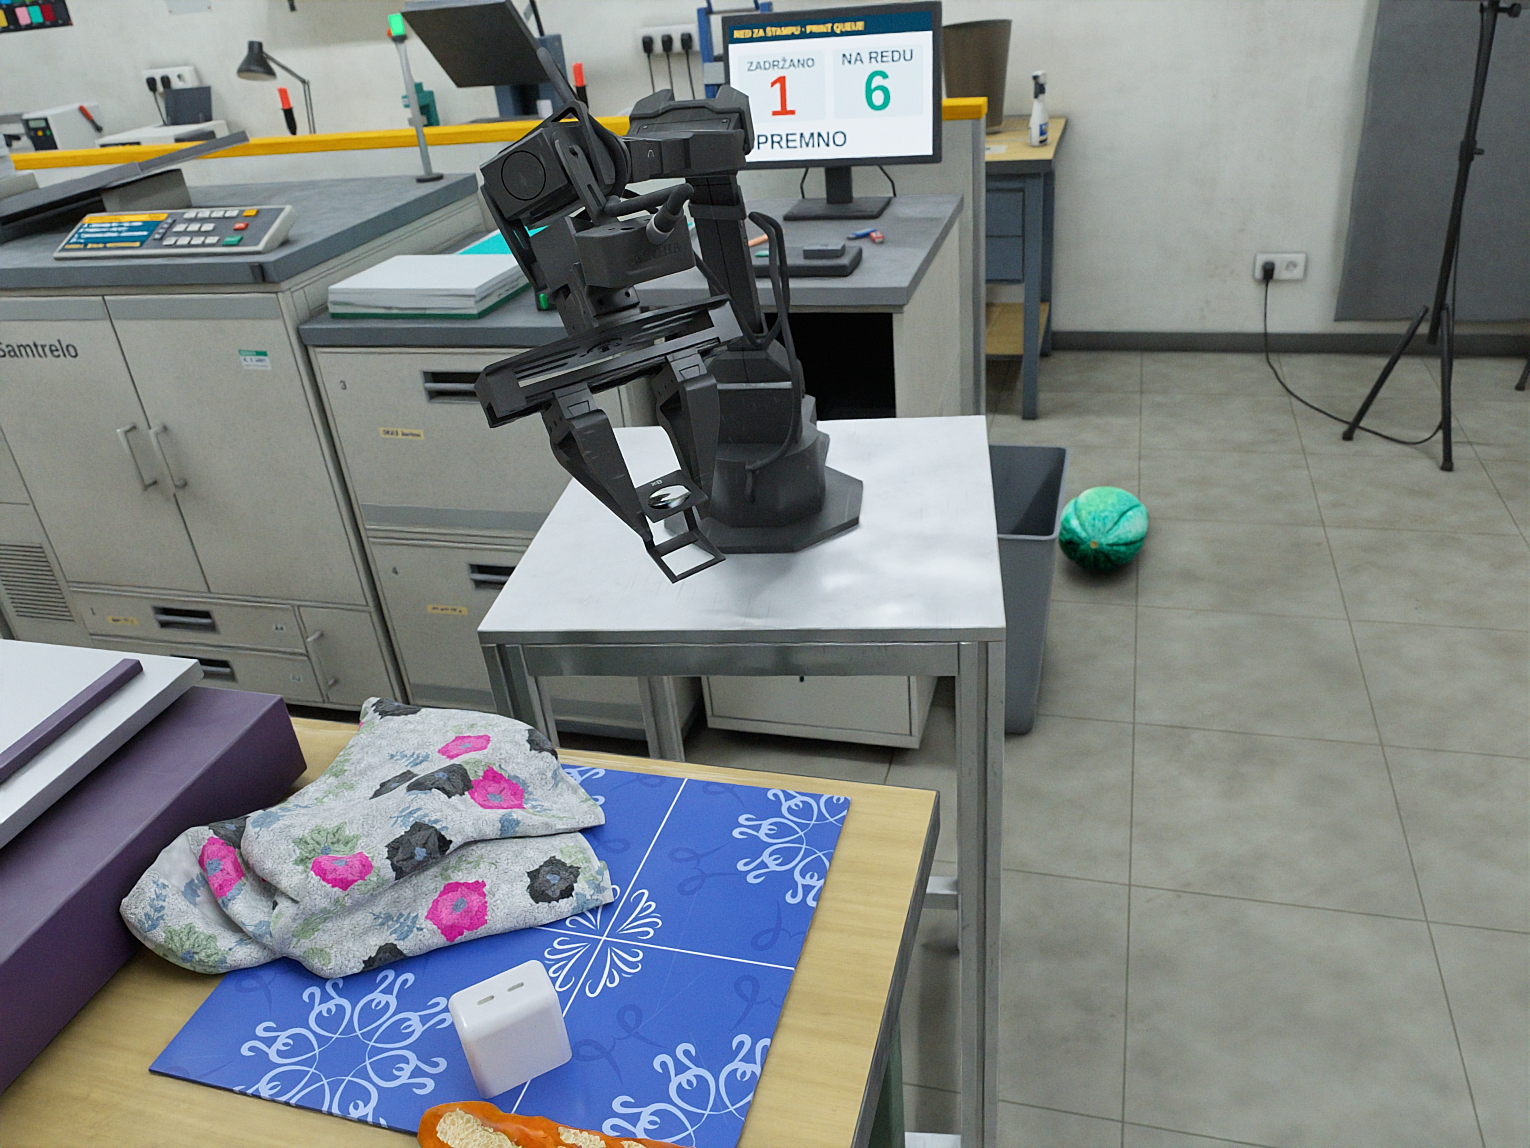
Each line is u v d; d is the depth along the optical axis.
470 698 2.364
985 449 1.328
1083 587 2.763
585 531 1.233
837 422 1.436
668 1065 0.657
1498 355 3.807
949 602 1.045
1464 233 3.578
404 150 2.639
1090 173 3.888
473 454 2.063
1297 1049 1.626
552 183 0.640
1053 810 2.100
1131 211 3.912
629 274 0.554
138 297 2.082
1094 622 2.627
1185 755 2.200
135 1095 0.671
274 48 4.461
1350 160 3.655
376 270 2.103
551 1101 0.642
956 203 2.182
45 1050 0.705
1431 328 3.107
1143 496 3.146
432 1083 0.659
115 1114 0.660
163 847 0.779
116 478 2.321
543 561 1.182
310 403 2.093
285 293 1.999
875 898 0.759
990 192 3.366
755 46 2.098
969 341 2.501
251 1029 0.703
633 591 1.112
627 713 2.266
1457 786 2.058
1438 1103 1.532
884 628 1.019
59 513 2.418
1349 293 3.755
